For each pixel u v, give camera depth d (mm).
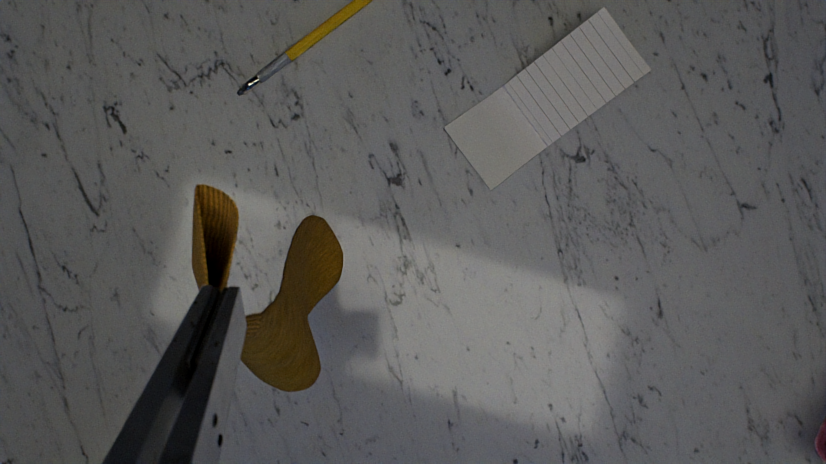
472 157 483
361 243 480
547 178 489
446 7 488
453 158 485
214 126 476
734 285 495
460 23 489
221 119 476
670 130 495
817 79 503
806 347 496
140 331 469
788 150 500
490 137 486
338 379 476
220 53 478
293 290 337
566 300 487
